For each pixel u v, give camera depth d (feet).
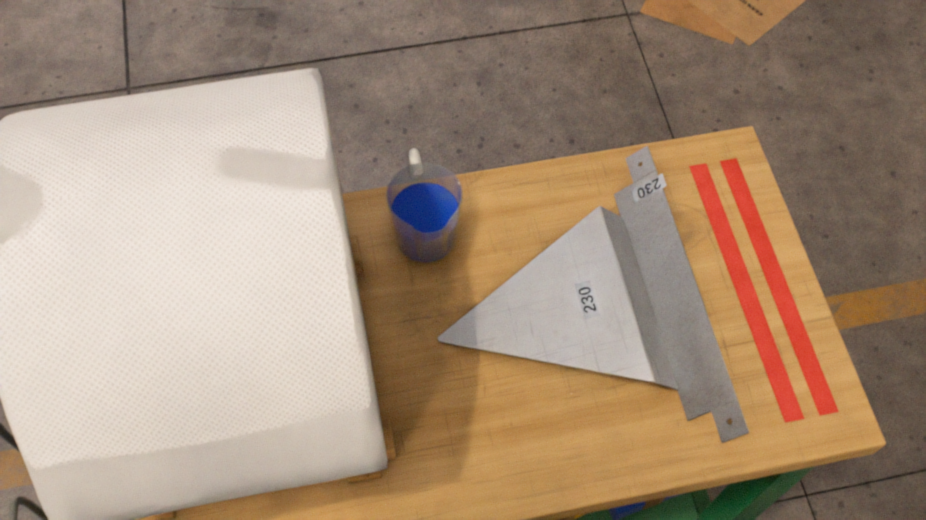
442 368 3.961
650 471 3.772
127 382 2.624
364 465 2.922
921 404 6.709
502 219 4.300
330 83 7.942
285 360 2.674
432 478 3.745
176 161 2.721
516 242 4.246
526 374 3.954
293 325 2.653
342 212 2.694
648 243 4.182
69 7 8.281
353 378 2.731
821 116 7.866
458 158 7.613
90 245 2.609
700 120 7.827
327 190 2.694
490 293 4.126
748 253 4.239
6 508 6.269
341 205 2.701
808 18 8.360
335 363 2.702
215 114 2.851
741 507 4.892
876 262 7.234
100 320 2.589
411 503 3.698
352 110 7.817
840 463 6.501
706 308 4.109
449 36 8.199
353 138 7.687
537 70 8.042
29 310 2.567
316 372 2.703
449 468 3.765
